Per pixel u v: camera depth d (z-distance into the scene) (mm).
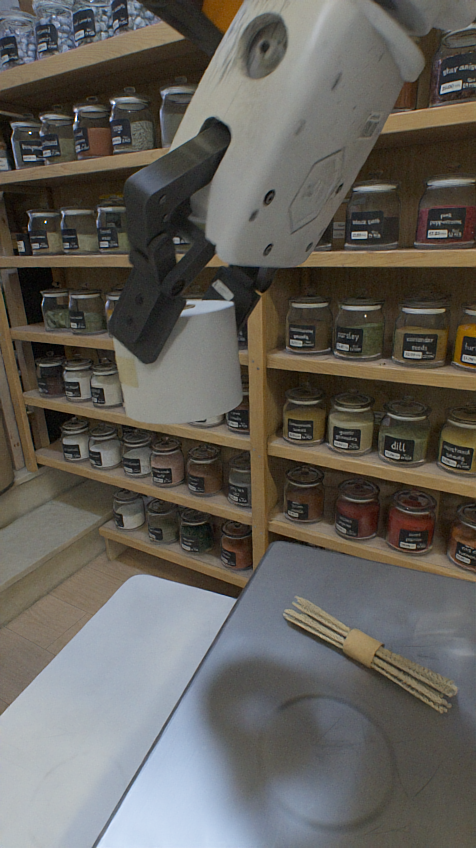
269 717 306
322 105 180
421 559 1288
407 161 1237
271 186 192
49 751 427
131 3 1196
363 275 1386
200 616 573
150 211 180
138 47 1187
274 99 175
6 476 1860
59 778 405
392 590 411
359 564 445
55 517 2016
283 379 1459
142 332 233
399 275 1337
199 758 284
